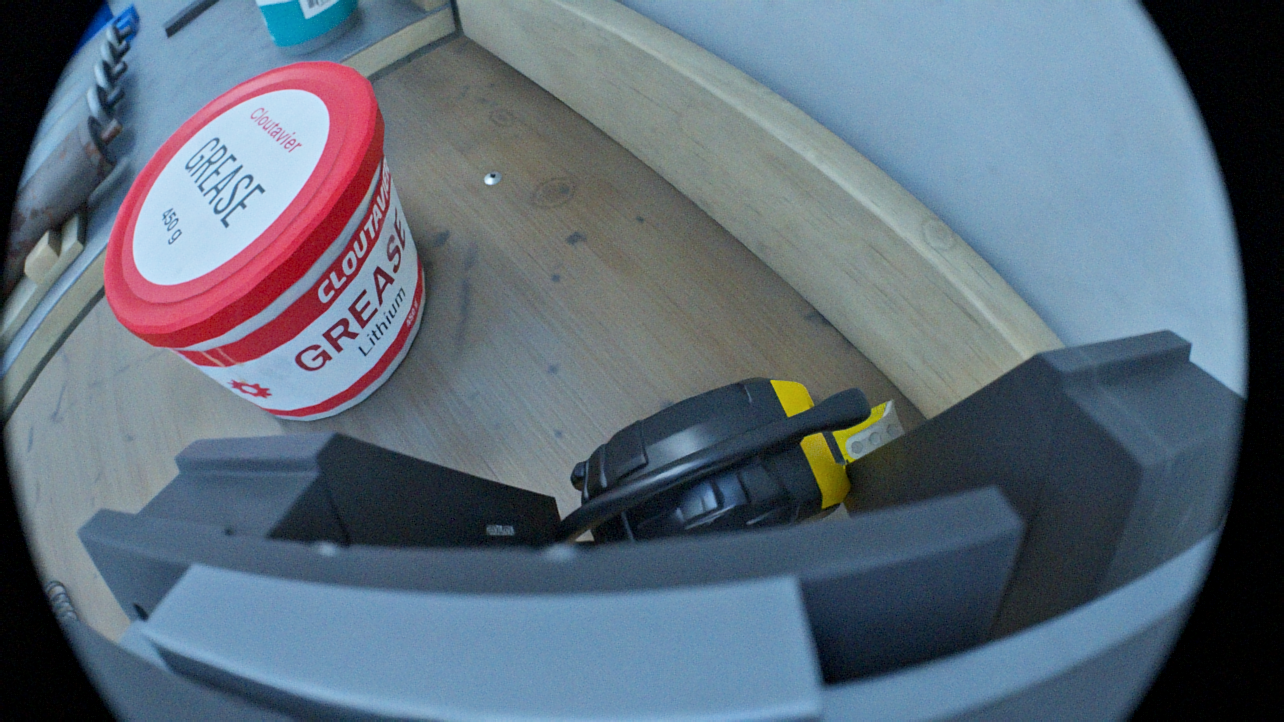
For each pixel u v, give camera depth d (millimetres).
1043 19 84
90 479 165
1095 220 105
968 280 137
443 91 261
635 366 192
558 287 206
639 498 100
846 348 195
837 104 160
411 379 190
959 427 65
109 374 189
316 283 129
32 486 158
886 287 163
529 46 240
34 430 173
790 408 117
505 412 185
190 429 179
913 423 182
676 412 114
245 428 180
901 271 153
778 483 104
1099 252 108
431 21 311
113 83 271
